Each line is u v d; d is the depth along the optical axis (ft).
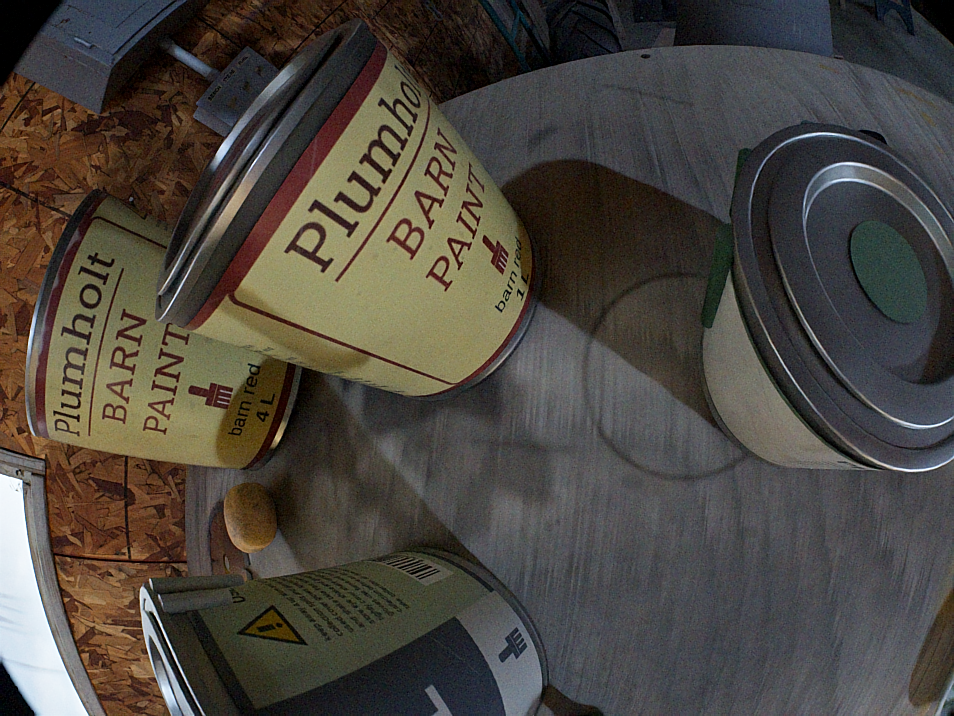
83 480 0.645
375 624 0.254
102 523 0.689
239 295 0.210
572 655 0.361
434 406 0.544
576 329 0.466
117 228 0.336
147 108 0.703
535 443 0.458
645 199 0.457
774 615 0.260
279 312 0.244
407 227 0.267
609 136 0.509
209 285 0.190
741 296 0.174
